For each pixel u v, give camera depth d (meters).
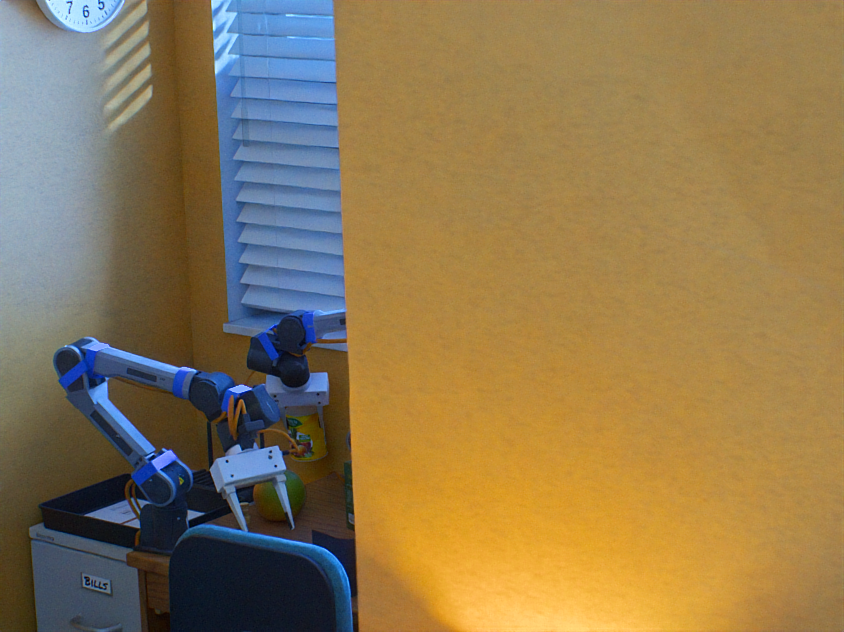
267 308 4.696
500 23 2.285
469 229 2.363
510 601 2.429
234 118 4.674
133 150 4.607
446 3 2.323
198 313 4.782
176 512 4.080
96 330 4.582
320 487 4.462
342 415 4.579
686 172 2.181
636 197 2.224
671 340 2.231
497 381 2.380
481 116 2.324
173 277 4.742
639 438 2.279
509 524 2.409
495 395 2.386
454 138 2.352
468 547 2.452
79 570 4.397
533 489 2.379
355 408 2.516
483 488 2.422
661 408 2.255
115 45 4.533
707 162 2.164
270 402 3.995
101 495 4.582
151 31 4.609
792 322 2.140
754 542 2.217
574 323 2.302
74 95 4.460
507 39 2.284
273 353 4.360
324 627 3.625
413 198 2.403
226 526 4.239
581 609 2.370
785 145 2.107
